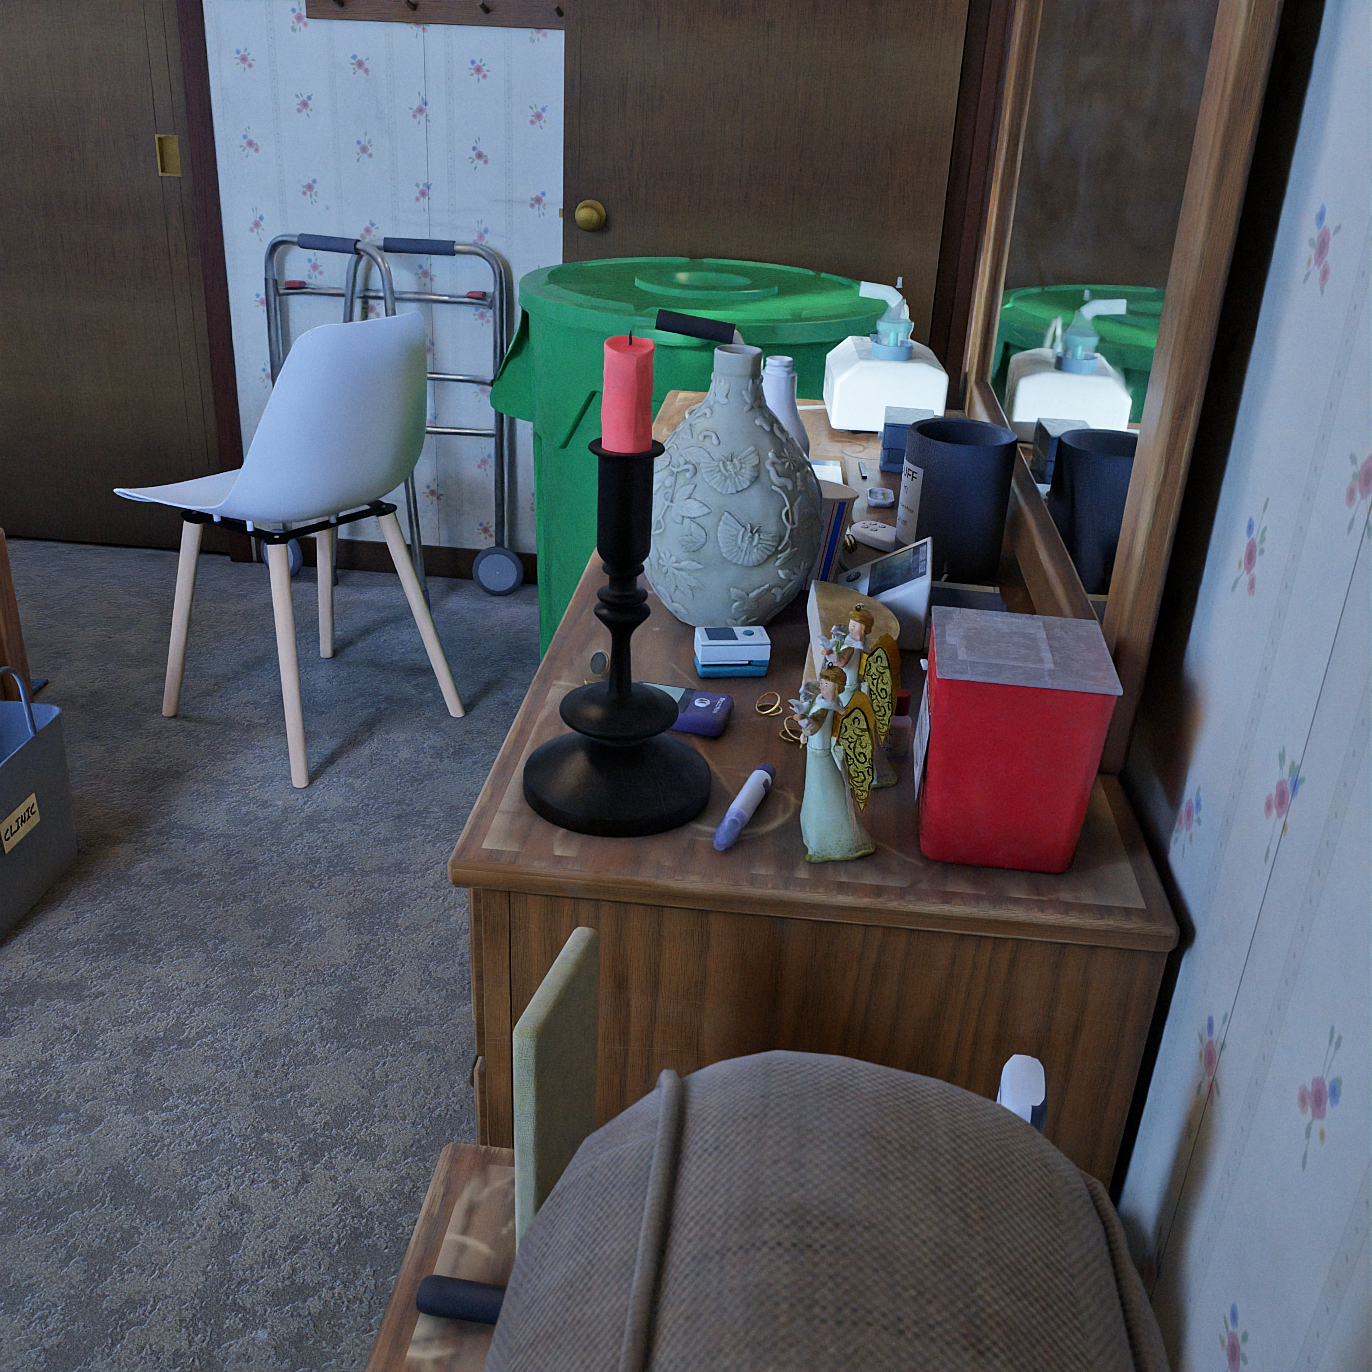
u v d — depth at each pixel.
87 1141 1.693
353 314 3.140
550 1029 0.736
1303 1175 0.649
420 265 3.153
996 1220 0.286
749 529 1.132
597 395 2.370
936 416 1.798
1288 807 0.710
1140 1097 0.931
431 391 3.280
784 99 2.788
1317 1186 0.632
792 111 2.797
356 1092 1.796
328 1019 1.925
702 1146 0.303
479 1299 0.782
